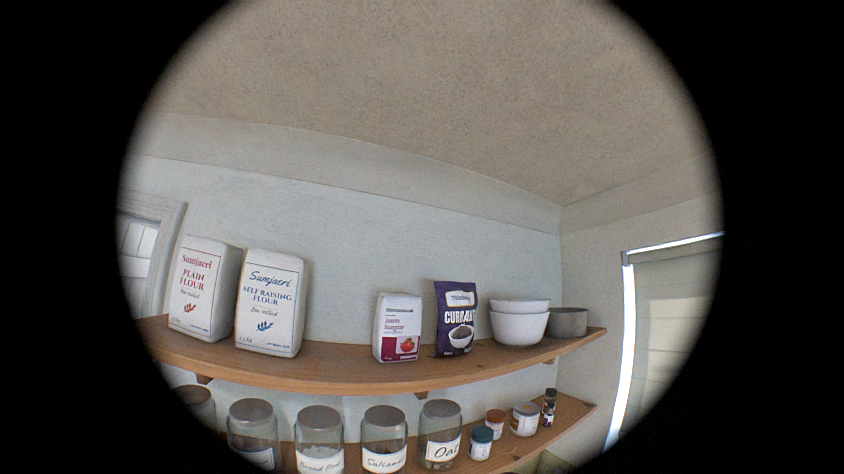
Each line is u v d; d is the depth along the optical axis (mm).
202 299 229
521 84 276
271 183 454
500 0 152
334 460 209
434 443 283
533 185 607
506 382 536
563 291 737
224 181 402
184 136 344
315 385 214
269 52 218
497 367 323
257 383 183
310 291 428
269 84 282
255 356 236
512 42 207
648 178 422
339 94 328
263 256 305
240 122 366
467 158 515
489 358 375
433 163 544
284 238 436
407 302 389
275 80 276
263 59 228
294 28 188
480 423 441
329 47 229
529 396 550
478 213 663
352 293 464
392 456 241
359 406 377
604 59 185
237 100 304
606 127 313
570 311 600
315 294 430
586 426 404
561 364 623
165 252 284
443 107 356
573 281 704
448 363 351
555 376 618
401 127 421
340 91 321
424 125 410
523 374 567
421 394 402
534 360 356
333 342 407
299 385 206
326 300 436
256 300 274
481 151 479
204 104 290
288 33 194
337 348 373
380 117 392
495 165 531
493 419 383
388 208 558
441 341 391
